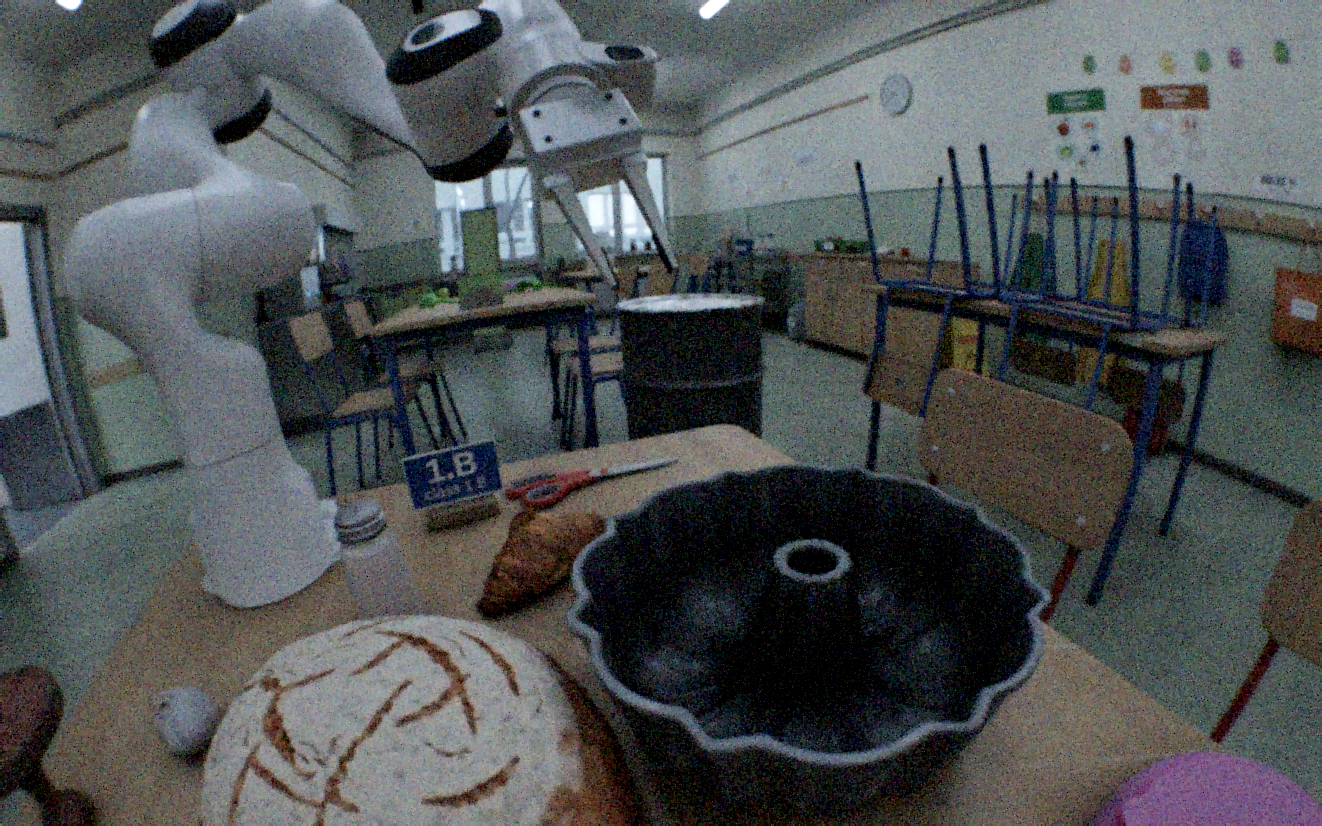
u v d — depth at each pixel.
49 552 1.407
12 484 1.722
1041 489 0.539
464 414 3.173
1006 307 1.272
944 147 3.078
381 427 3.038
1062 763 0.205
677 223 7.231
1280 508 1.298
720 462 0.649
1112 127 1.856
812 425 2.644
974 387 0.644
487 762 0.167
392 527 0.519
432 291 5.857
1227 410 1.635
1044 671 0.274
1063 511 0.507
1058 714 0.238
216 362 0.321
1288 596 0.258
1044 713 0.243
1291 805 0.088
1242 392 1.538
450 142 0.399
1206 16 1.045
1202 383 1.140
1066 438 0.509
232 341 0.351
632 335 1.531
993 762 0.221
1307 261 1.058
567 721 0.206
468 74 0.341
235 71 0.362
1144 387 1.474
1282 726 0.526
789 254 5.336
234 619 0.349
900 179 3.590
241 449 0.352
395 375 1.598
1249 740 0.550
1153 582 1.139
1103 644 0.979
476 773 0.162
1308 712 0.508
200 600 0.367
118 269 0.230
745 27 3.770
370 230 5.738
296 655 0.200
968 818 0.193
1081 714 0.232
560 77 0.331
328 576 0.426
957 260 3.203
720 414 1.542
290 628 0.349
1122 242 2.005
